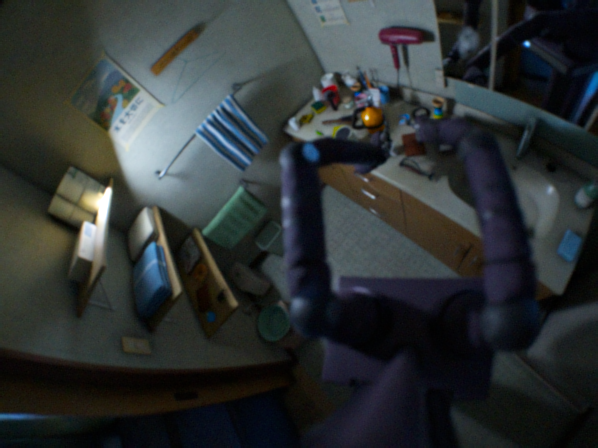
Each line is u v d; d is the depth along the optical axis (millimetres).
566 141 491
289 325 1426
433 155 897
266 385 1210
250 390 1077
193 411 1001
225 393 934
